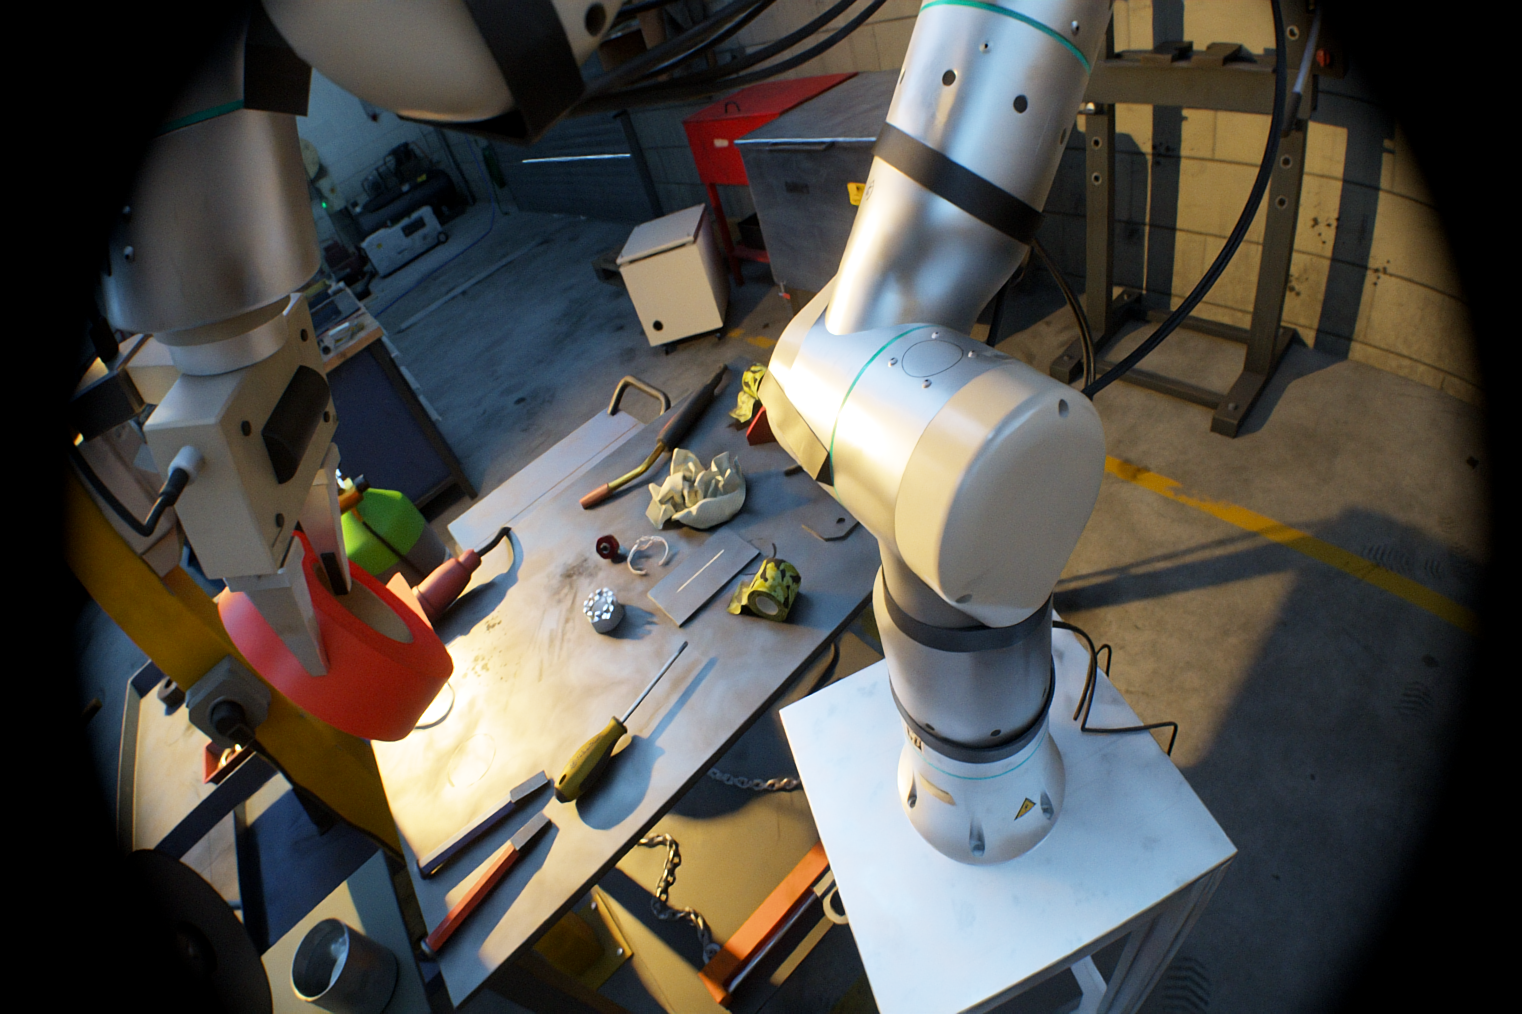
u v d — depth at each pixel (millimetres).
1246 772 1266
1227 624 1506
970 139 314
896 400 326
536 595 981
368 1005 603
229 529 250
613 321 4031
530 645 907
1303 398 1918
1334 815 1143
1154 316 2370
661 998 1314
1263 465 1793
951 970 500
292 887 1184
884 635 434
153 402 252
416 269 7232
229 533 251
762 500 977
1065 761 589
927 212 330
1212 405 1974
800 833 1270
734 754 1436
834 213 2356
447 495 3124
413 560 1279
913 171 329
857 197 2219
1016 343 2581
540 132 153
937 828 561
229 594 355
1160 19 1845
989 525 298
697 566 909
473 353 4452
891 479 321
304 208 243
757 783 1372
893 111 343
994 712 426
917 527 309
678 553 950
